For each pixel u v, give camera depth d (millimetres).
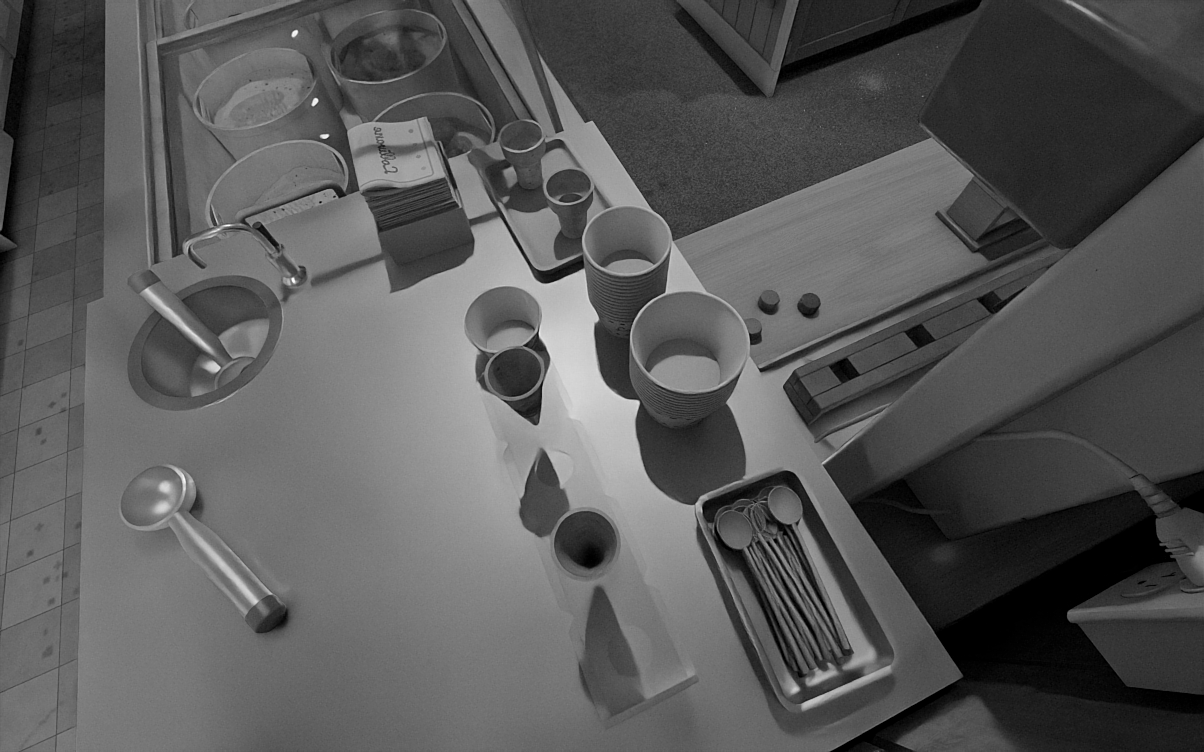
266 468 566
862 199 803
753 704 441
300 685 470
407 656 475
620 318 549
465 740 443
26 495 1537
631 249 558
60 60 2546
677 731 436
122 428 600
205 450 580
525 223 691
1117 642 305
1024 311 301
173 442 588
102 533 546
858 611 460
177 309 656
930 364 661
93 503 562
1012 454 448
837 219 789
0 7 2422
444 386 596
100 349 652
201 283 685
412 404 588
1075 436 317
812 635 458
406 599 497
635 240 547
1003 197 288
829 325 709
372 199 594
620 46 2295
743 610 443
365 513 536
